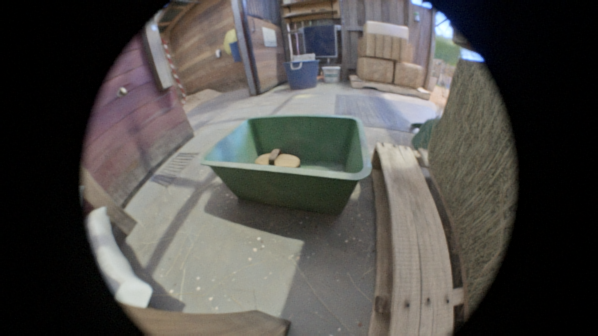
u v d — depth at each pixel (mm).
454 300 121
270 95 1777
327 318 232
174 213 485
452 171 226
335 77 2078
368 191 476
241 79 2881
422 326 109
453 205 200
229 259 352
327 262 331
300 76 1673
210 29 1928
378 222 373
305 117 507
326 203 375
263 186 386
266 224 429
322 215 433
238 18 1058
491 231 98
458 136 200
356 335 192
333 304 254
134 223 433
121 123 442
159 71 536
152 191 613
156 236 403
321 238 381
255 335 112
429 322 109
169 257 345
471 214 151
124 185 522
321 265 327
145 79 500
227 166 328
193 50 2331
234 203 500
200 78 2961
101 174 359
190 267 328
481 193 135
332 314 233
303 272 319
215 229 426
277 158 579
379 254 309
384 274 270
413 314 131
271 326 166
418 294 152
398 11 1140
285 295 280
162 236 404
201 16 1633
